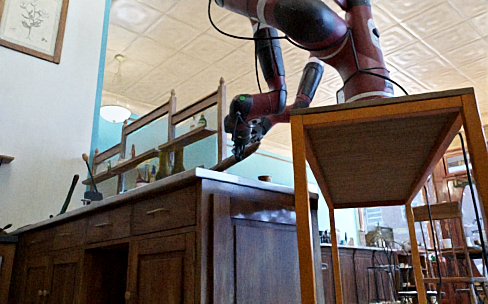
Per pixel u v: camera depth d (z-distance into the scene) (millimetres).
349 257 6434
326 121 935
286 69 6493
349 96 1129
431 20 5312
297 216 887
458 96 867
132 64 6294
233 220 1385
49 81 3532
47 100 3479
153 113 2919
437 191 9514
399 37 5683
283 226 1546
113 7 4982
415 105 887
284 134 9374
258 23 1411
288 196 1622
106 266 1994
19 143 3242
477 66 6497
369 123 1018
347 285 6207
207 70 6501
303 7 1087
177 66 6371
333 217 2051
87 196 2826
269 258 1445
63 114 3543
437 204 2439
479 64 6441
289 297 1464
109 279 1989
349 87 1136
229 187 1421
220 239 1315
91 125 3693
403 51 6029
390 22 5348
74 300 1916
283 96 1419
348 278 6268
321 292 1584
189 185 1396
